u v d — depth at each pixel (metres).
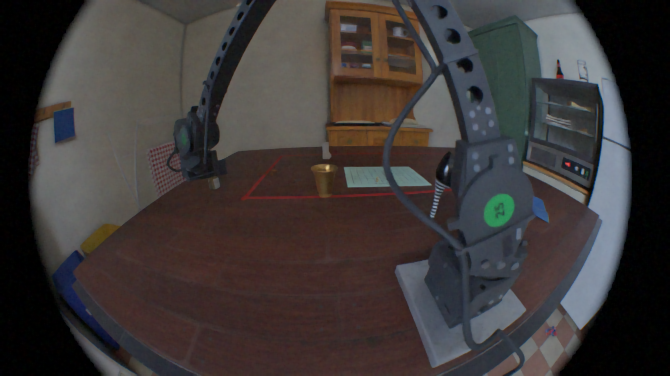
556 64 0.505
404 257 0.288
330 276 0.260
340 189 0.581
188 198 0.513
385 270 0.265
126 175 0.831
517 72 0.839
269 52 1.439
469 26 1.313
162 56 1.016
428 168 0.780
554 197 0.382
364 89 1.594
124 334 0.069
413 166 0.811
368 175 0.694
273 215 0.435
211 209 0.452
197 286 0.210
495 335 0.087
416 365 0.112
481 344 0.077
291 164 0.873
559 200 0.350
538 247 0.210
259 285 0.236
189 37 1.241
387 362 0.124
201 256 0.277
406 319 0.175
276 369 0.117
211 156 0.454
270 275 0.258
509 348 0.077
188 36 1.234
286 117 1.671
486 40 1.048
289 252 0.313
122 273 0.167
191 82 1.440
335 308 0.204
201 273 0.238
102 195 0.572
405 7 1.299
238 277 0.245
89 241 0.376
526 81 0.784
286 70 1.517
